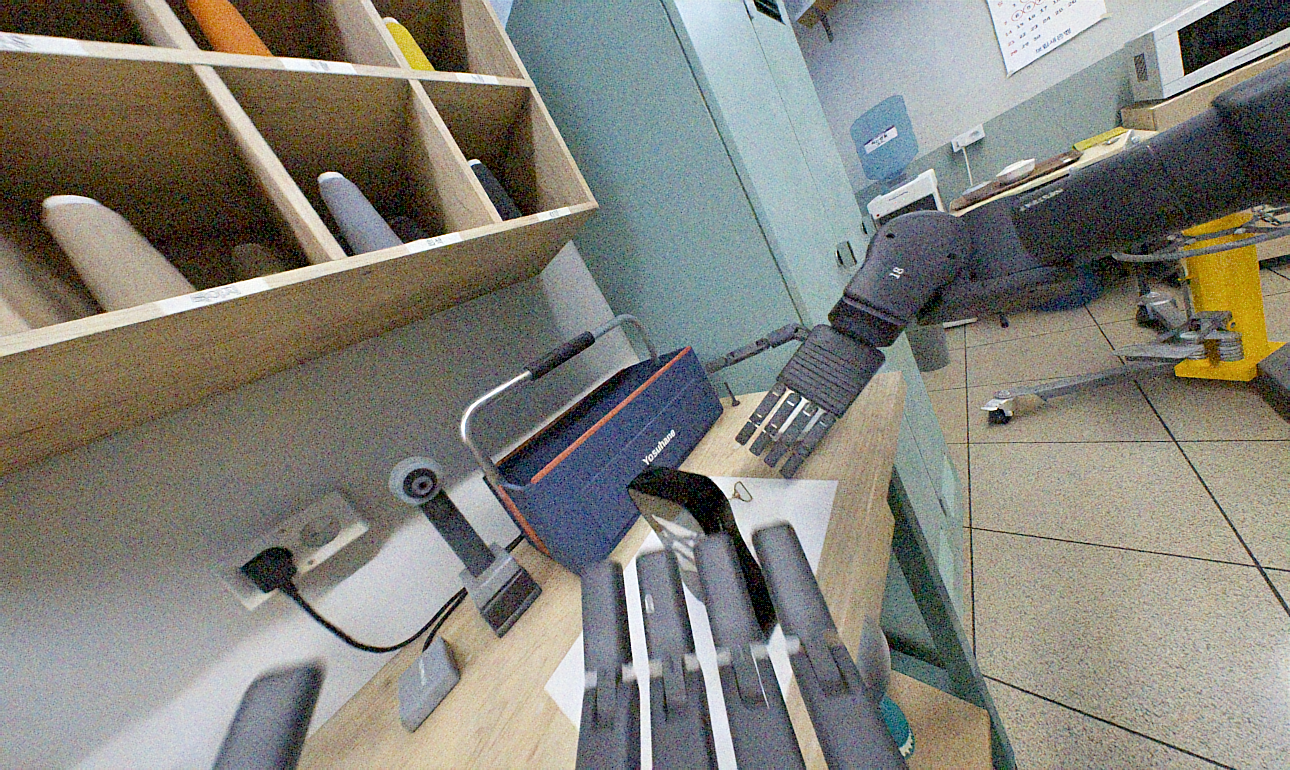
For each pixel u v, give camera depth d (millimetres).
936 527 793
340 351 506
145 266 267
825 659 83
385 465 515
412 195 528
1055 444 1122
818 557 282
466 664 386
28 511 332
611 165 638
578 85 598
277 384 457
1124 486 924
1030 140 1756
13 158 269
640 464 476
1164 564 759
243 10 402
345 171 453
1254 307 929
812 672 80
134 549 365
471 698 339
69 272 307
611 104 577
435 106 434
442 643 410
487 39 494
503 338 668
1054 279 276
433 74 400
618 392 746
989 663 762
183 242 421
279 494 440
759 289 574
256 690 75
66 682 329
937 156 1993
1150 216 238
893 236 321
